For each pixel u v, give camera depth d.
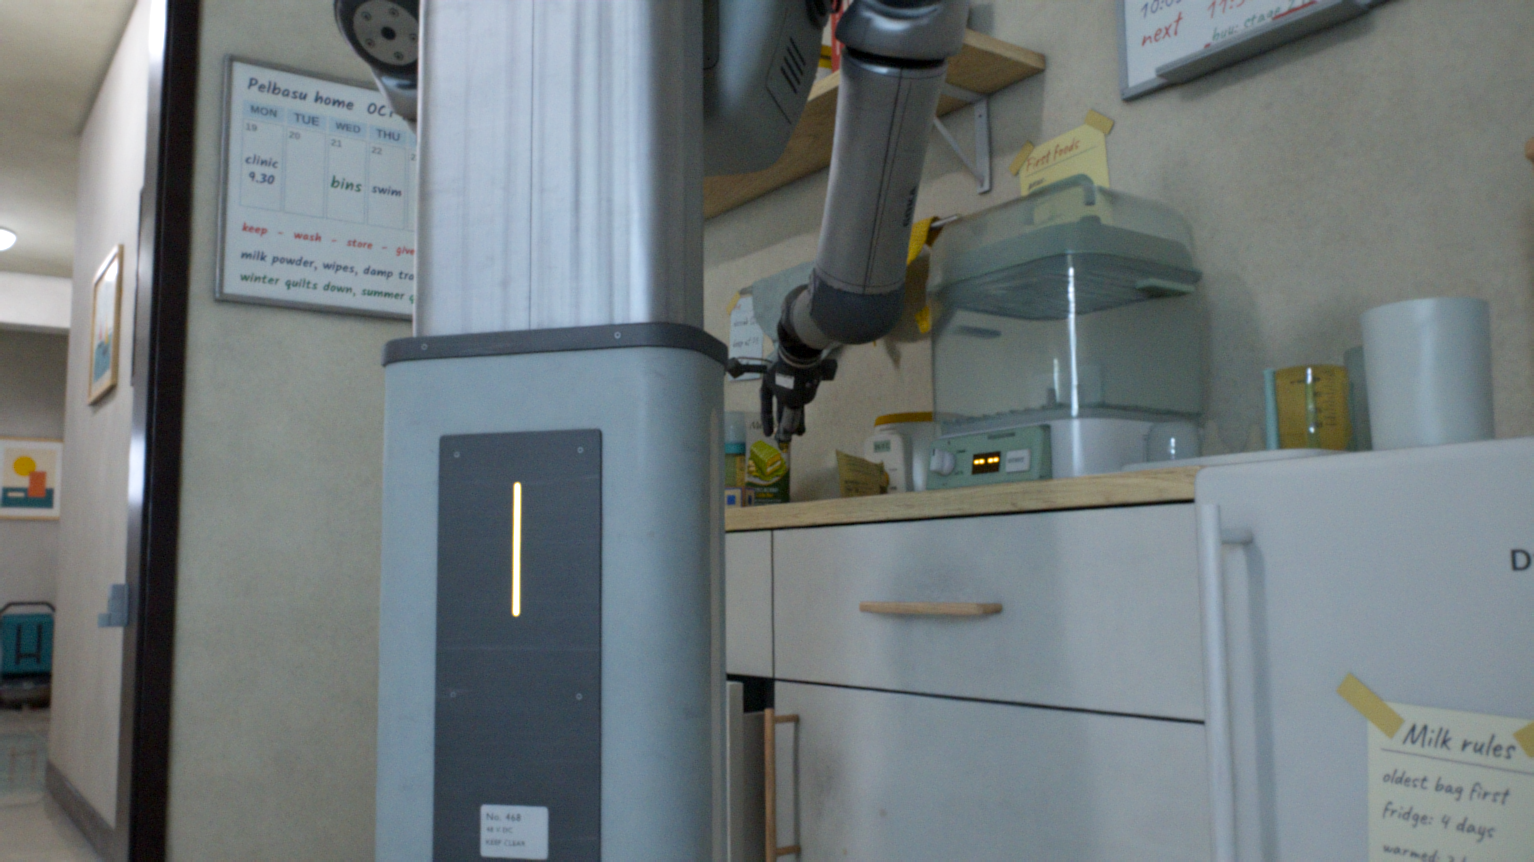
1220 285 1.442
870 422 1.947
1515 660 0.678
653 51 0.848
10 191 5.805
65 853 3.603
